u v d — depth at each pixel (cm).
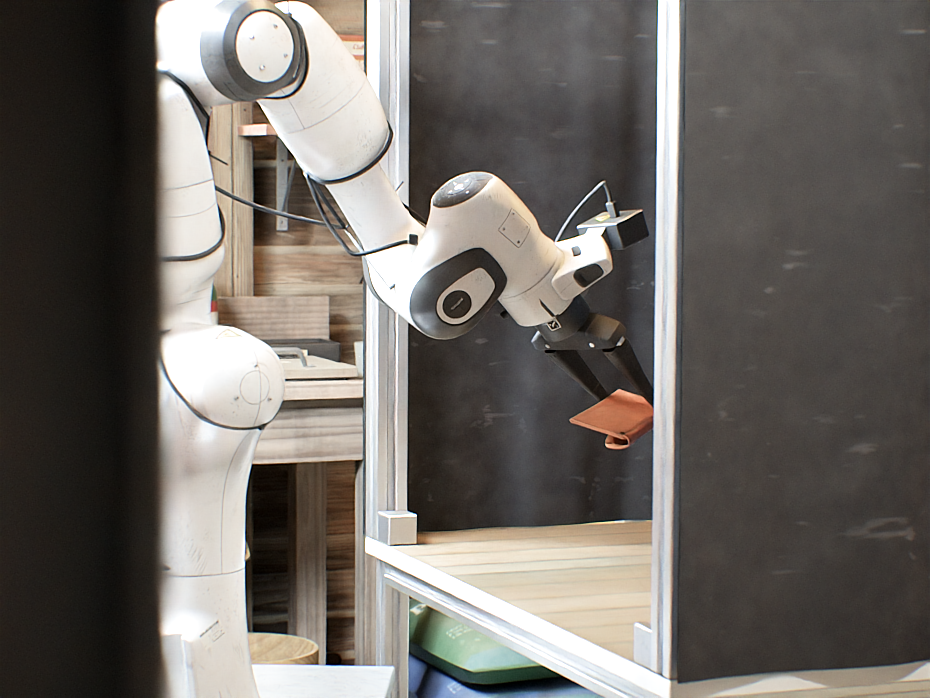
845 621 216.6
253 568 509.0
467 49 291.8
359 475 454.4
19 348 50.9
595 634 231.8
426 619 478.2
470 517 296.8
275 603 511.3
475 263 256.6
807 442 214.4
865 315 214.9
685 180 207.0
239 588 240.8
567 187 297.9
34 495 51.2
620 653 223.0
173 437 234.1
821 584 215.8
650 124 301.5
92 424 51.6
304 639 474.5
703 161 207.4
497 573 265.5
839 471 215.3
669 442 210.7
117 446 51.8
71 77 50.8
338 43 245.9
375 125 248.3
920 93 214.8
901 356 216.2
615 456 303.7
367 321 288.5
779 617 214.9
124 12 50.7
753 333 211.0
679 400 210.1
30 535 51.3
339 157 247.6
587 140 298.2
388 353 287.0
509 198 258.5
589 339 265.9
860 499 216.1
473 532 294.4
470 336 294.8
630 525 300.9
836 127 212.6
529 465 298.8
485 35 292.4
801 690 216.8
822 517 215.3
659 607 213.7
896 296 215.5
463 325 258.3
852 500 215.9
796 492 214.5
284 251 505.7
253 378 230.5
